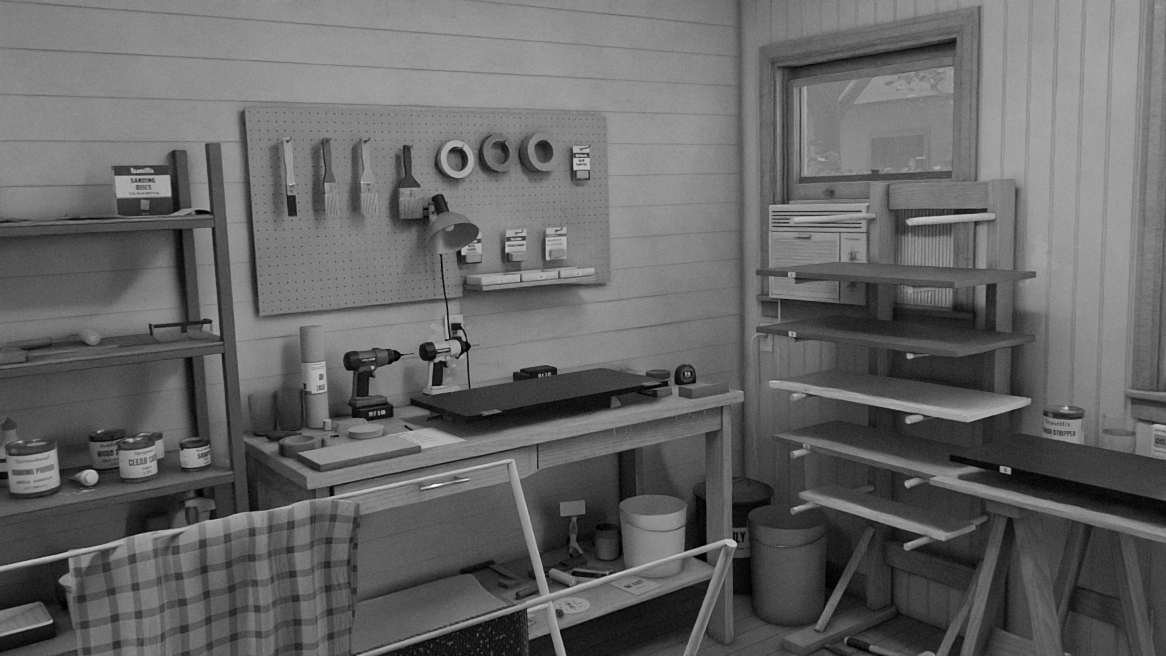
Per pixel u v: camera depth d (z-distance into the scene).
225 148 2.843
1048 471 2.466
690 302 3.942
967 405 2.902
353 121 3.033
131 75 2.681
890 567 3.583
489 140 3.275
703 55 3.870
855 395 3.088
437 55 3.204
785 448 3.995
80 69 2.608
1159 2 2.691
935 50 3.368
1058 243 3.000
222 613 1.289
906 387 3.185
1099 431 2.957
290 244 2.952
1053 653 2.520
